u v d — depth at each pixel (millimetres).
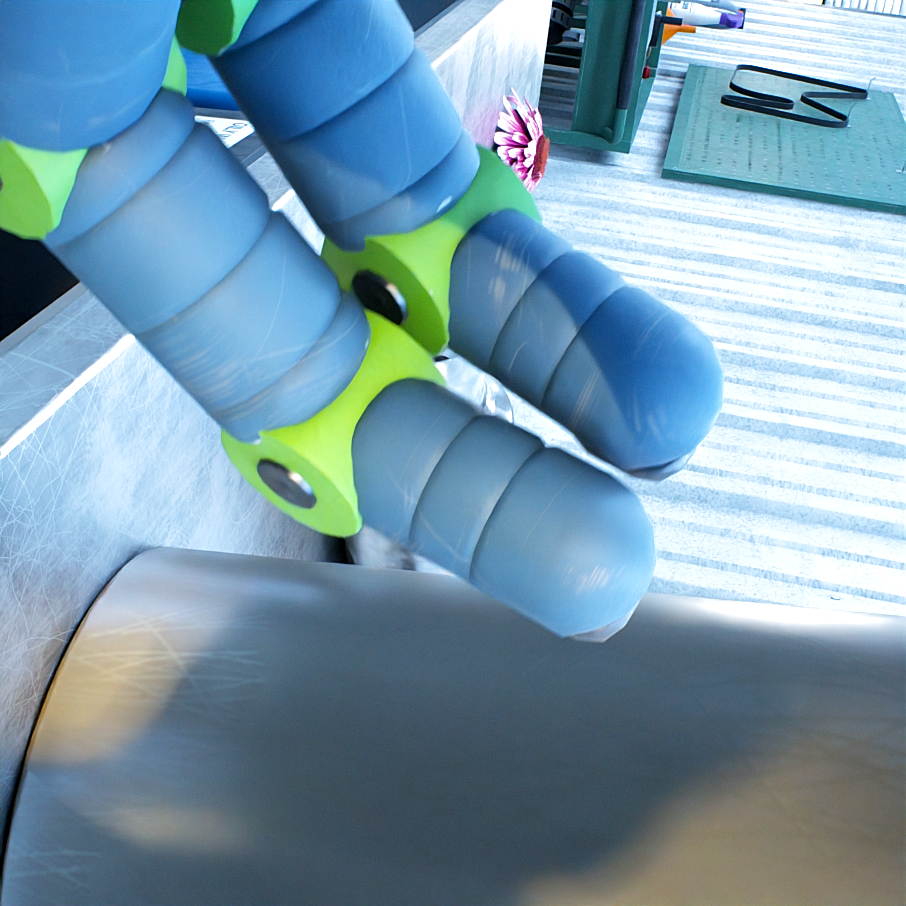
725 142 3603
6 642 384
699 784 366
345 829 382
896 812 353
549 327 112
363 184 111
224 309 106
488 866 371
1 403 384
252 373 109
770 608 427
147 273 104
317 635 417
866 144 3745
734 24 4246
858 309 2669
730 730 373
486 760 381
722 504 1913
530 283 113
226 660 414
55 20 82
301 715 398
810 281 2810
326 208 114
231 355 108
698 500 1917
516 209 119
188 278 104
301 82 107
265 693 404
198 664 414
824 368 2356
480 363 117
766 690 381
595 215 3043
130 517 463
